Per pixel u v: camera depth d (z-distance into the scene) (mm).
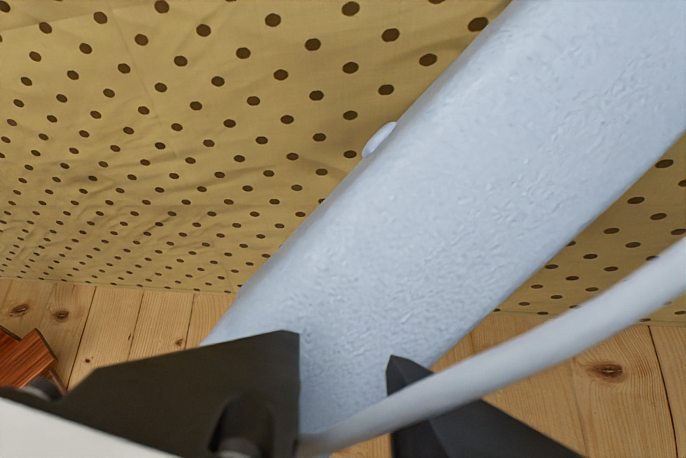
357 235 123
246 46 249
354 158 302
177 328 534
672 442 343
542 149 109
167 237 450
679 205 272
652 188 267
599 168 105
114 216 438
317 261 127
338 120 278
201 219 408
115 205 421
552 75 109
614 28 105
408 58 233
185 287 542
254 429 68
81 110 322
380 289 121
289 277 130
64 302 605
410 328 118
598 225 303
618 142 104
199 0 233
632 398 369
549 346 53
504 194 112
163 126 318
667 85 101
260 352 93
